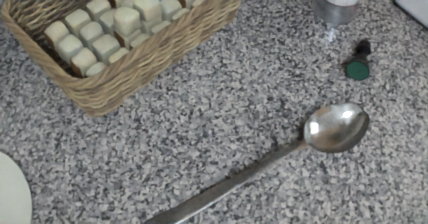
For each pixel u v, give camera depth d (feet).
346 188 1.520
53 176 1.532
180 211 1.459
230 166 1.566
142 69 1.612
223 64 1.818
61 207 1.468
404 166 1.567
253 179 1.539
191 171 1.553
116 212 1.464
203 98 1.724
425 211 1.467
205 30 1.794
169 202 1.488
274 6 2.013
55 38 1.751
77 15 1.819
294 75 1.792
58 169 1.547
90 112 1.613
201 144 1.613
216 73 1.792
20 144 1.600
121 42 1.781
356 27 1.953
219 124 1.660
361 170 1.559
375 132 1.648
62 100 1.712
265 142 1.620
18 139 1.612
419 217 1.455
